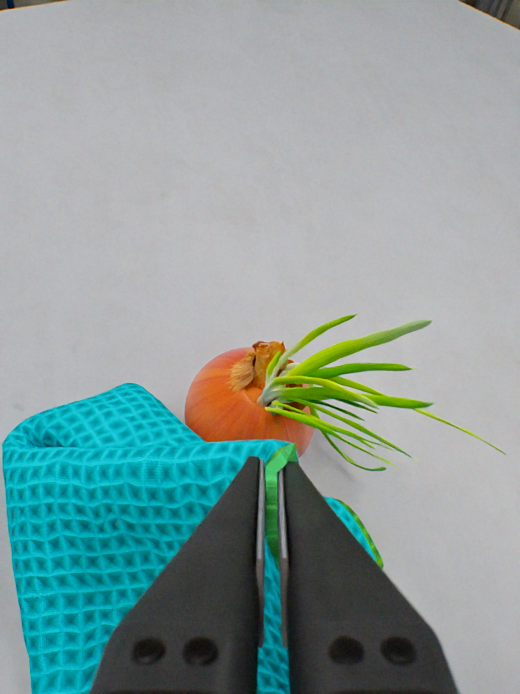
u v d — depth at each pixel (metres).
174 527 0.180
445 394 0.311
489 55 0.616
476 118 0.520
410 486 0.273
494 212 0.428
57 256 0.342
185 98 0.479
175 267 0.348
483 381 0.321
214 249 0.363
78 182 0.390
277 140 0.455
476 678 0.223
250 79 0.515
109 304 0.323
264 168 0.428
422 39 0.622
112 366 0.296
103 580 0.200
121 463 0.187
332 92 0.518
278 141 0.454
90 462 0.194
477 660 0.227
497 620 0.238
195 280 0.343
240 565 0.095
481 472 0.283
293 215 0.396
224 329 0.322
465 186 0.446
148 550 0.190
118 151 0.419
